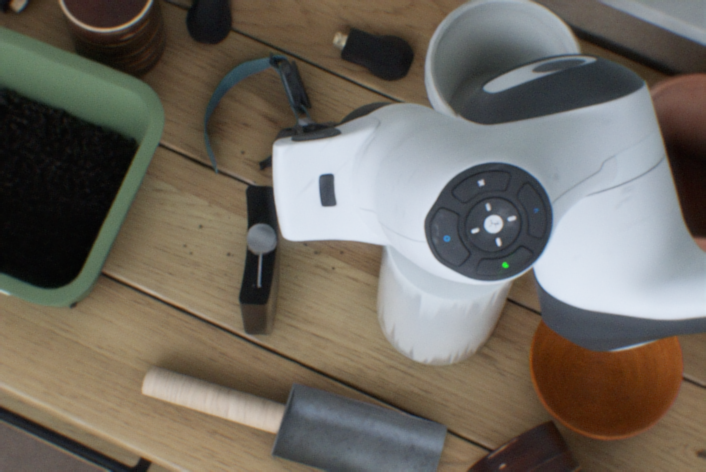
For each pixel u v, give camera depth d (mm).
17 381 1384
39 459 2149
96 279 1391
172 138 1447
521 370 1394
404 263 1207
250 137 1448
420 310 1247
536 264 1056
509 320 1406
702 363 1398
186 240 1421
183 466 1366
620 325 1029
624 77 1014
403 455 1363
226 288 1409
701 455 1376
